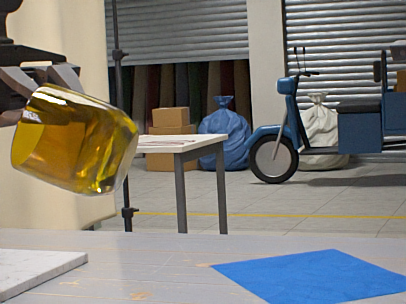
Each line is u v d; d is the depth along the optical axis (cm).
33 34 216.9
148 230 582.7
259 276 120.0
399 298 105.1
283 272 121.6
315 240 142.4
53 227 222.5
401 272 117.8
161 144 408.0
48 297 114.5
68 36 231.6
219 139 437.7
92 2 243.4
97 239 153.1
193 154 412.2
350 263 124.6
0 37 76.1
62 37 224.7
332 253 131.8
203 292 113.3
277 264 126.6
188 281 119.6
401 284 111.3
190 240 148.0
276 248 137.9
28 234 161.1
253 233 553.3
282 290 111.9
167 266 129.3
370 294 107.5
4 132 202.8
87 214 239.5
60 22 223.4
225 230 451.0
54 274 125.4
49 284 121.6
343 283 113.6
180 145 397.4
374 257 127.8
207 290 114.2
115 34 259.9
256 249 138.0
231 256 133.9
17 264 128.5
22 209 211.8
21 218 211.1
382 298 105.6
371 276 116.4
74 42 235.1
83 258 133.5
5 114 70.5
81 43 239.6
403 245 134.7
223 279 119.7
